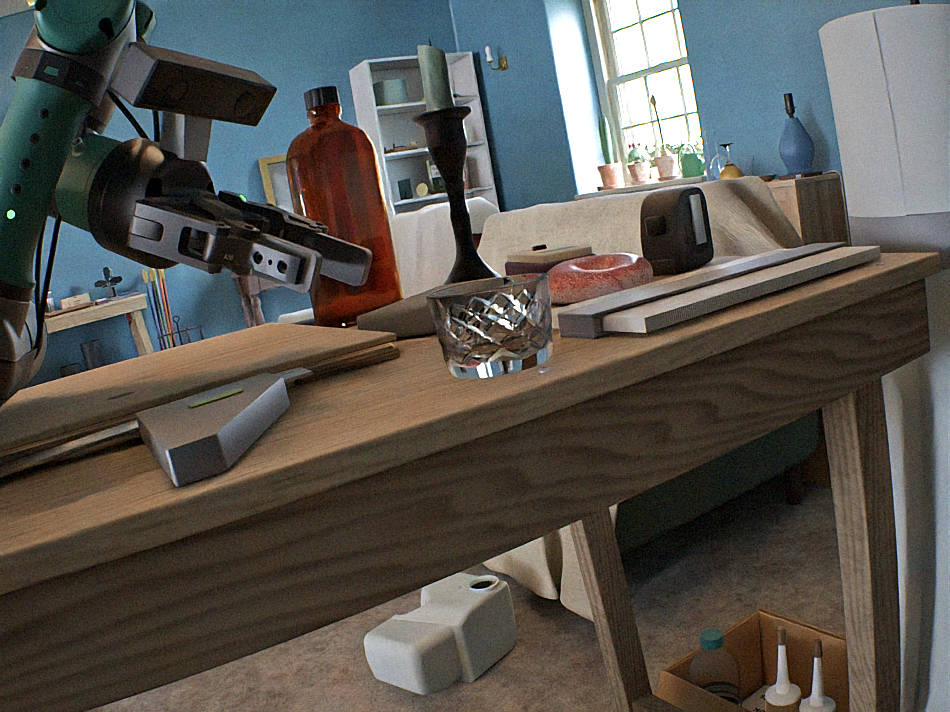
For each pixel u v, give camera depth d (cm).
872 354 53.1
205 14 467.0
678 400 43.1
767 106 359.2
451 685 155.5
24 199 39.8
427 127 76.2
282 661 174.0
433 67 75.0
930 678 71.2
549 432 38.7
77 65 39.5
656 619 166.9
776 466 193.4
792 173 328.3
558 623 173.2
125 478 32.9
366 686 159.4
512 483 37.8
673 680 112.3
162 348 424.9
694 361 42.2
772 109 357.2
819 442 214.7
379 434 33.1
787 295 48.6
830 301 48.4
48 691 26.7
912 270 53.8
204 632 30.3
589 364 39.2
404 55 544.7
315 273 41.7
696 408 43.9
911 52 59.2
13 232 39.8
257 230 42.2
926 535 68.9
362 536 33.9
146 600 29.0
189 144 45.7
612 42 488.2
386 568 34.6
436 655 149.4
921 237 62.9
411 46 546.9
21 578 25.4
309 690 160.3
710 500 181.4
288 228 47.8
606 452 40.7
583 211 232.5
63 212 47.4
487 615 158.8
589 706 140.8
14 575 25.2
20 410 49.4
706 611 165.8
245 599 31.2
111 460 36.7
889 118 62.0
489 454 37.0
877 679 63.5
